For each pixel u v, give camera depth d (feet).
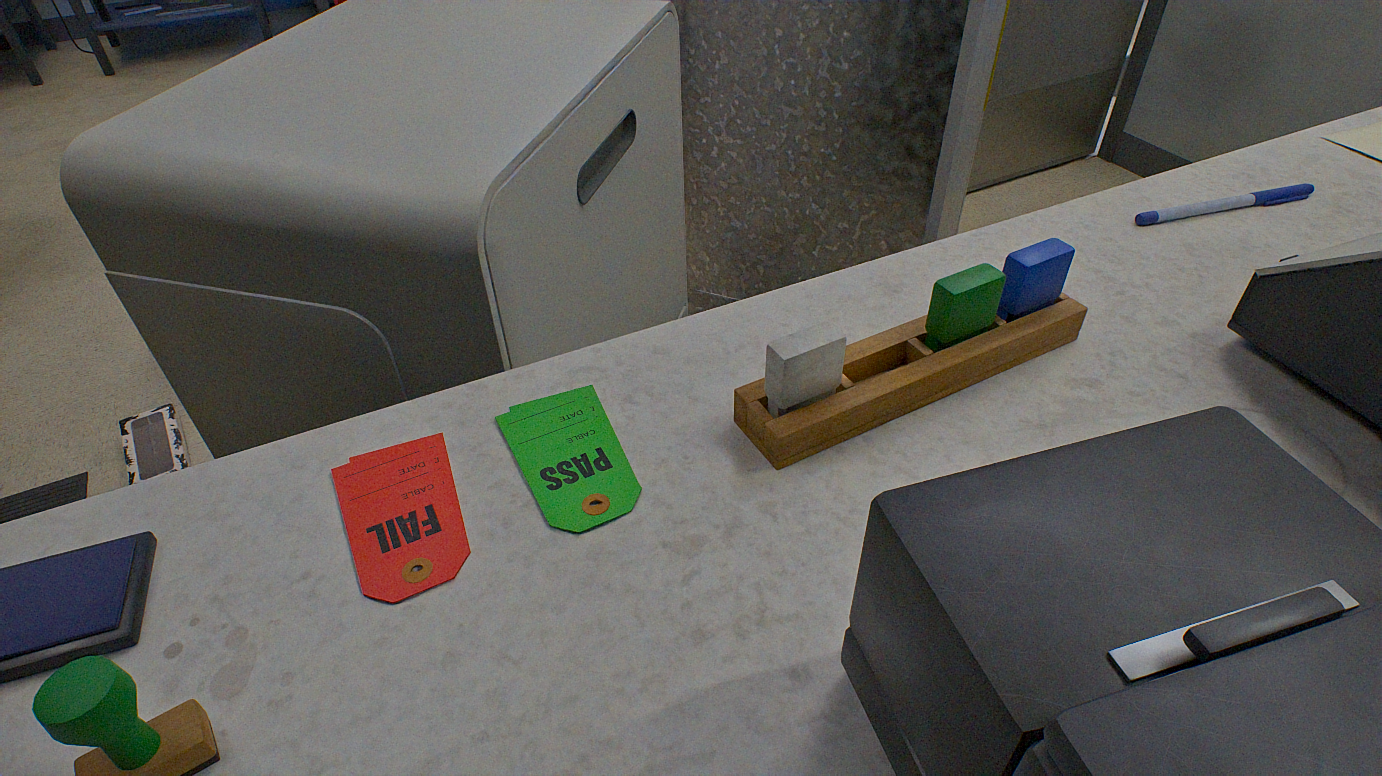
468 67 2.458
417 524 1.163
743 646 1.008
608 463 1.246
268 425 2.546
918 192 4.120
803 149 4.235
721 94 4.234
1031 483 0.769
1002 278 1.303
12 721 0.957
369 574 1.098
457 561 1.111
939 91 3.773
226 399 2.515
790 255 4.676
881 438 1.281
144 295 2.287
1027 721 0.597
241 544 1.151
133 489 1.237
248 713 0.958
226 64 2.531
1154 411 1.313
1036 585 0.682
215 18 12.649
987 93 4.978
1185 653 0.626
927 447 1.264
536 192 2.113
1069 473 0.778
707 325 1.521
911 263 1.667
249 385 2.433
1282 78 6.517
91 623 1.017
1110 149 8.110
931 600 0.687
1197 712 0.549
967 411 1.324
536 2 2.963
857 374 1.345
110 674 0.797
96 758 0.868
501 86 2.331
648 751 0.911
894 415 1.305
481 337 2.046
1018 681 0.617
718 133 4.382
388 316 2.089
